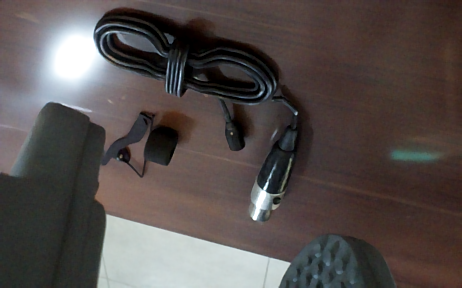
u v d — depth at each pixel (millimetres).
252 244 205
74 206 71
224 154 175
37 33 162
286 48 141
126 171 196
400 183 163
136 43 154
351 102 148
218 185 187
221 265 1803
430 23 126
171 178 191
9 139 202
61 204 69
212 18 141
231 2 137
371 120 150
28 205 65
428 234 175
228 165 178
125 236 1844
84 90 173
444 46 129
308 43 139
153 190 199
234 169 179
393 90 141
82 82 171
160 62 156
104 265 2025
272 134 164
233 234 204
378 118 149
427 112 143
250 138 167
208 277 1878
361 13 129
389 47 133
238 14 138
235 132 161
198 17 142
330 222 184
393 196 167
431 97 139
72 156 78
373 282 100
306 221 187
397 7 125
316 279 112
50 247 62
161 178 193
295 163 169
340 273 105
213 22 142
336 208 178
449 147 149
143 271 1974
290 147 157
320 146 162
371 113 148
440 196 162
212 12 140
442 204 164
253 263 1743
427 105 141
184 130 173
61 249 64
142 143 183
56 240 64
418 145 151
